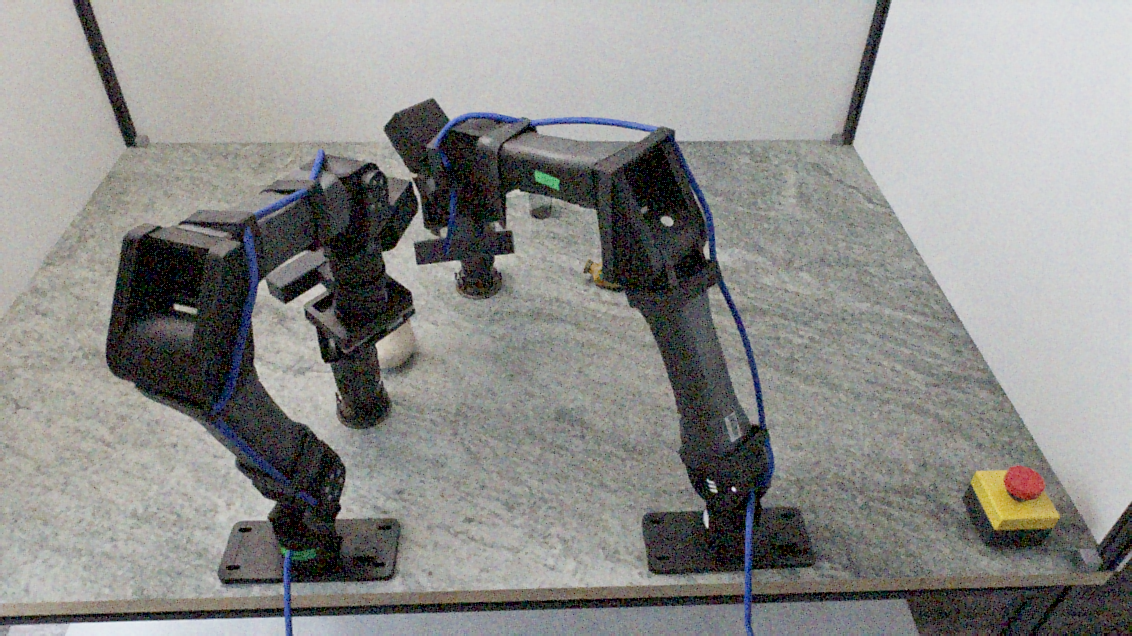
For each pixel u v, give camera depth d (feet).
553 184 2.653
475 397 3.644
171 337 2.000
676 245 2.503
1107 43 3.043
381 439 3.450
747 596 2.736
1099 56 3.087
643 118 5.325
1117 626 5.403
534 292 4.210
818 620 4.570
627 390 3.695
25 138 4.184
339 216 2.526
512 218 4.715
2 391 3.613
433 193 3.095
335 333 2.941
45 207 4.349
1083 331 3.196
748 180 5.084
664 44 5.011
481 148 2.810
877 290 4.280
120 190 4.854
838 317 4.109
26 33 4.203
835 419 3.588
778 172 5.164
